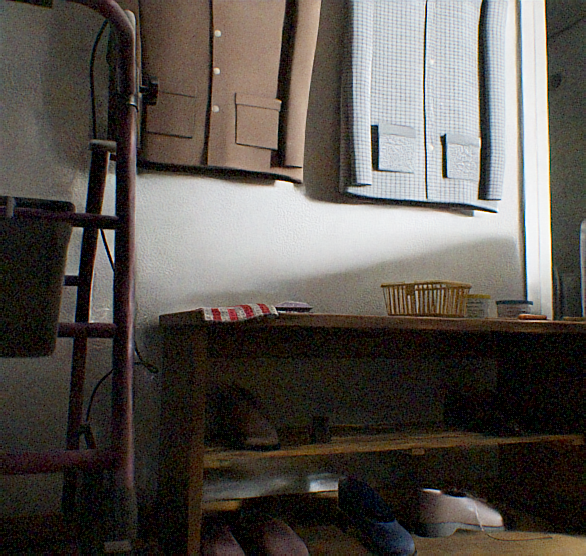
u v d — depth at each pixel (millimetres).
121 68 775
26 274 578
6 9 1269
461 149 1567
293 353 1396
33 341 583
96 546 1056
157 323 1325
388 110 1506
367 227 1534
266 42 1403
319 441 1179
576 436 1337
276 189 1454
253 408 1180
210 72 1345
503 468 1577
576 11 3854
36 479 1213
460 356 1560
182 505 1051
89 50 1323
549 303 1711
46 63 1288
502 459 1583
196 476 1017
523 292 1696
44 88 1283
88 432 1076
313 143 1500
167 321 1219
